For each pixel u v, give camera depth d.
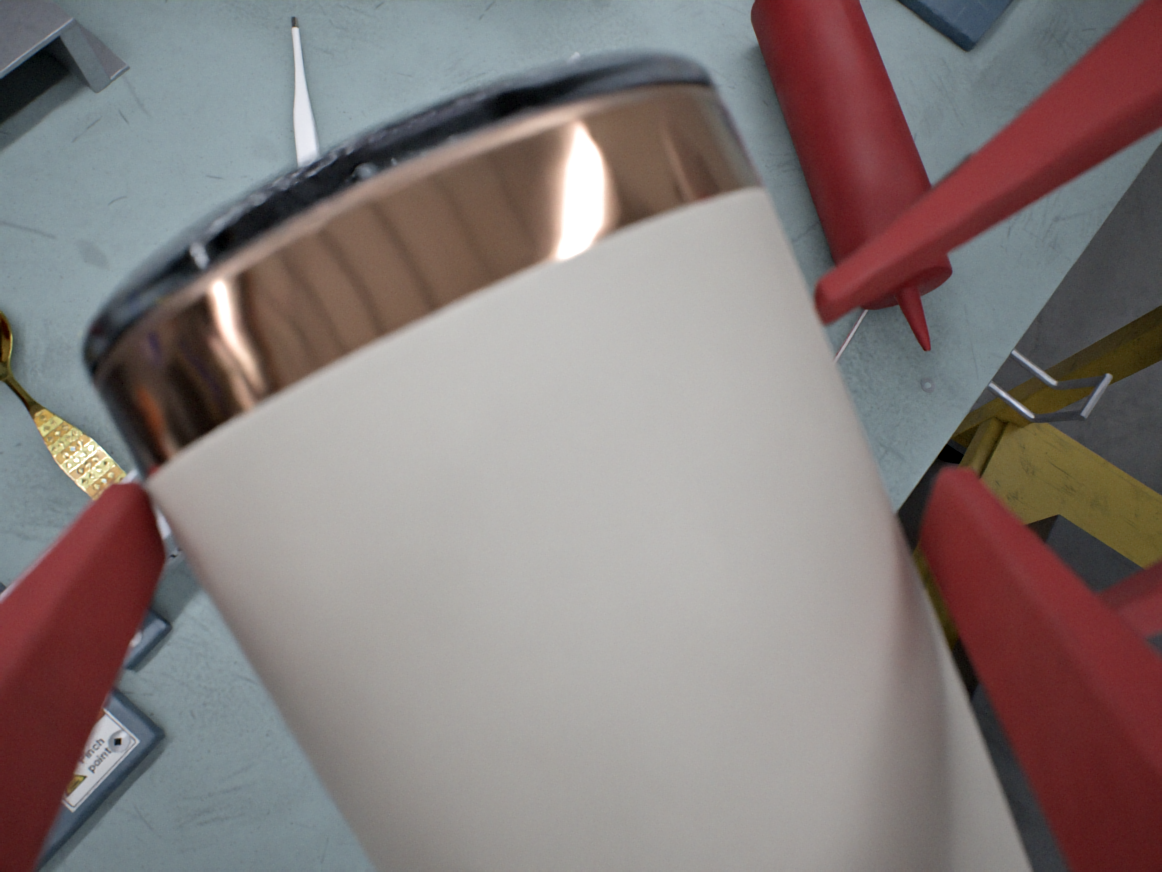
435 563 0.082
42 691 0.078
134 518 0.096
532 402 0.080
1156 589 0.106
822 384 0.100
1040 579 0.086
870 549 0.098
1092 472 1.213
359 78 0.465
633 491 0.082
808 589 0.090
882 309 0.465
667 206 0.087
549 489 0.081
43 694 0.078
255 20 0.467
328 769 0.098
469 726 0.085
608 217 0.083
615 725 0.083
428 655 0.084
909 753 0.095
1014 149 0.115
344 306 0.079
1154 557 1.190
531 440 0.080
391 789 0.091
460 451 0.080
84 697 0.085
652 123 0.089
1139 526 1.199
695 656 0.084
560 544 0.081
